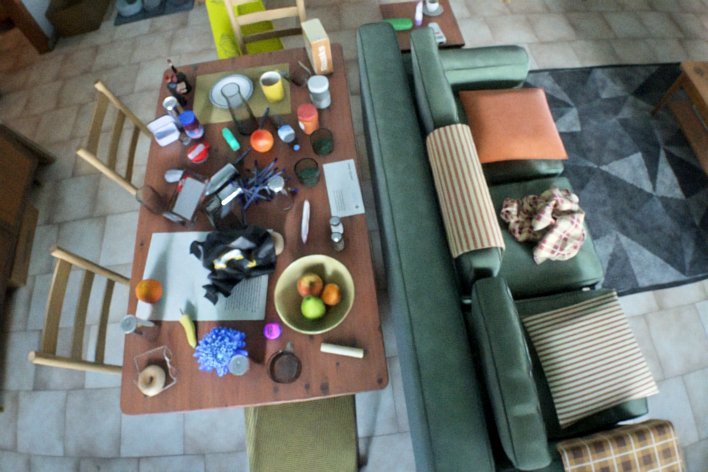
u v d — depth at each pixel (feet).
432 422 3.180
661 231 6.562
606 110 7.775
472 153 3.939
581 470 3.447
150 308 3.799
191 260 4.010
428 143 4.187
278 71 4.817
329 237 4.072
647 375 4.018
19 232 6.591
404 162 4.258
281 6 9.577
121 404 3.403
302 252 4.010
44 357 3.282
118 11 9.928
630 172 7.107
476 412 3.195
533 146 5.324
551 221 4.705
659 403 5.372
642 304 6.043
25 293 6.479
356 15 9.291
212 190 4.211
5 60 9.528
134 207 7.172
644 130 7.530
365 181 7.228
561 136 7.508
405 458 5.264
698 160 7.189
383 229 4.799
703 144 6.783
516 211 4.969
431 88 4.403
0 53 9.731
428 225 3.924
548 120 5.493
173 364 3.560
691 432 5.139
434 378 3.306
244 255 3.894
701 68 6.463
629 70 8.275
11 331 6.170
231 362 3.159
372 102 4.715
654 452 3.452
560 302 4.720
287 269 3.678
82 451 5.334
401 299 3.738
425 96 4.469
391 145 4.365
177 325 3.721
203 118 4.832
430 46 4.644
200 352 3.212
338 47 5.305
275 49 7.862
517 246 5.021
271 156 4.546
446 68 5.829
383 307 6.202
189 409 3.383
